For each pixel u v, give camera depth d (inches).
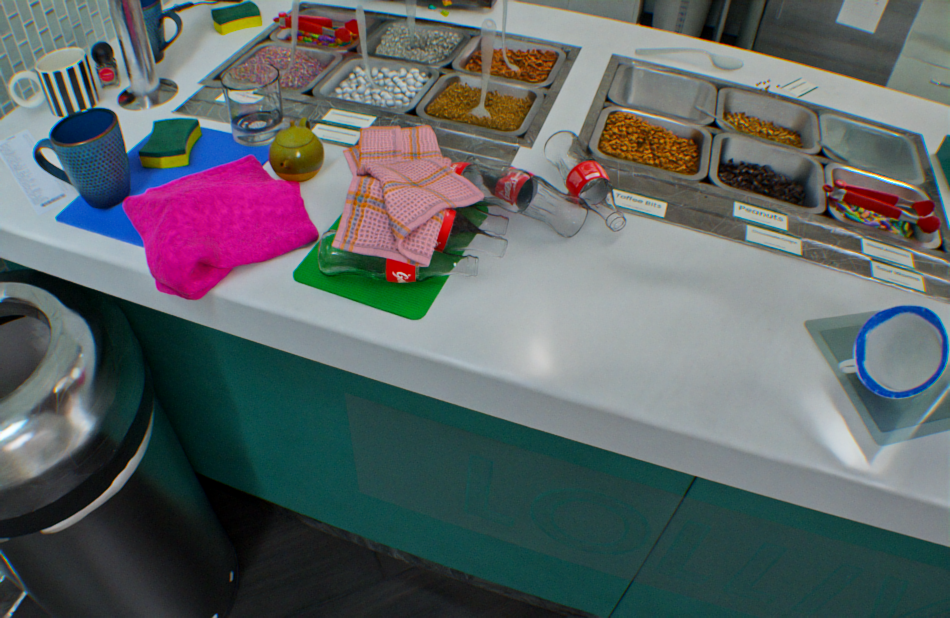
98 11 46.44
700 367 28.25
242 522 60.34
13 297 35.87
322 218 34.06
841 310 30.69
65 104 39.97
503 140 38.89
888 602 37.29
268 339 31.73
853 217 37.11
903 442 25.74
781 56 98.31
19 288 36.05
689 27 115.07
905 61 92.56
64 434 31.54
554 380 27.68
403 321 29.61
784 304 30.84
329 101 41.51
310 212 34.37
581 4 117.27
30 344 42.73
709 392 27.39
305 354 31.51
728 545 38.54
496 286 31.13
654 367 28.21
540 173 36.94
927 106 45.17
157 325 43.33
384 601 55.98
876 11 88.00
